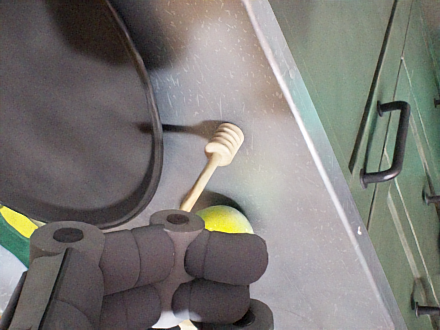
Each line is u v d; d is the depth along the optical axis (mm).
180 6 264
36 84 356
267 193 343
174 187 383
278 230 367
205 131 325
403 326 422
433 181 762
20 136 415
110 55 305
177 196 390
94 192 429
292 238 367
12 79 364
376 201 467
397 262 531
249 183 343
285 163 315
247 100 292
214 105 305
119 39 293
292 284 411
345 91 451
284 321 461
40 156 425
